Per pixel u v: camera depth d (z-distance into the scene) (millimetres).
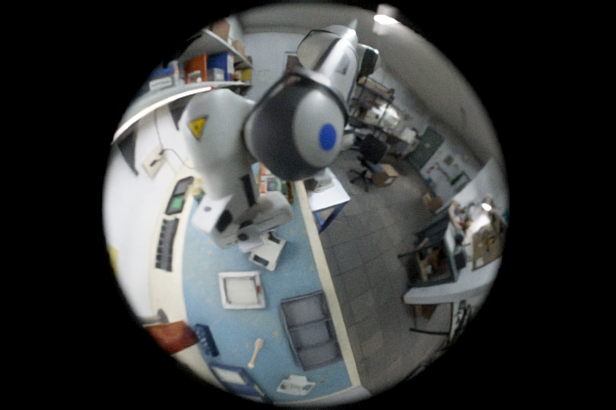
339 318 198
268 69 1028
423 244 1002
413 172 3166
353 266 1099
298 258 284
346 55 52
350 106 2002
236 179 128
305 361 103
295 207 372
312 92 58
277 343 136
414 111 1895
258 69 972
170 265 155
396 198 1919
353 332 638
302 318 189
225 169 113
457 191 1677
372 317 737
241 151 123
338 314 205
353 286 966
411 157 3615
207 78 222
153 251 145
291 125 62
